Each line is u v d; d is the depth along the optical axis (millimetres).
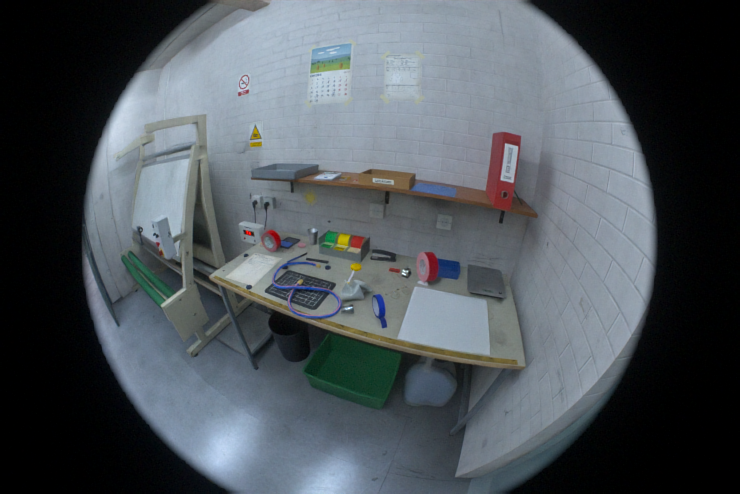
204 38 1253
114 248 1655
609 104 298
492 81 926
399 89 1115
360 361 1723
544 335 691
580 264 551
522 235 1202
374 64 1089
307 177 1247
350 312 967
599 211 458
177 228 1412
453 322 932
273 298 1033
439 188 1119
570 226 655
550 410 427
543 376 578
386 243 1528
